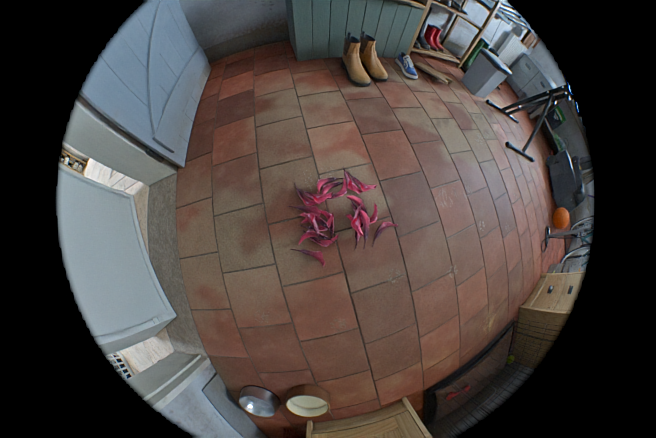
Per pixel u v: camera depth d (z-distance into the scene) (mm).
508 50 643
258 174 603
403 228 569
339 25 600
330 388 396
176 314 438
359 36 684
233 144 636
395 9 486
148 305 343
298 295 501
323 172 613
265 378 397
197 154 622
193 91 633
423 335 463
